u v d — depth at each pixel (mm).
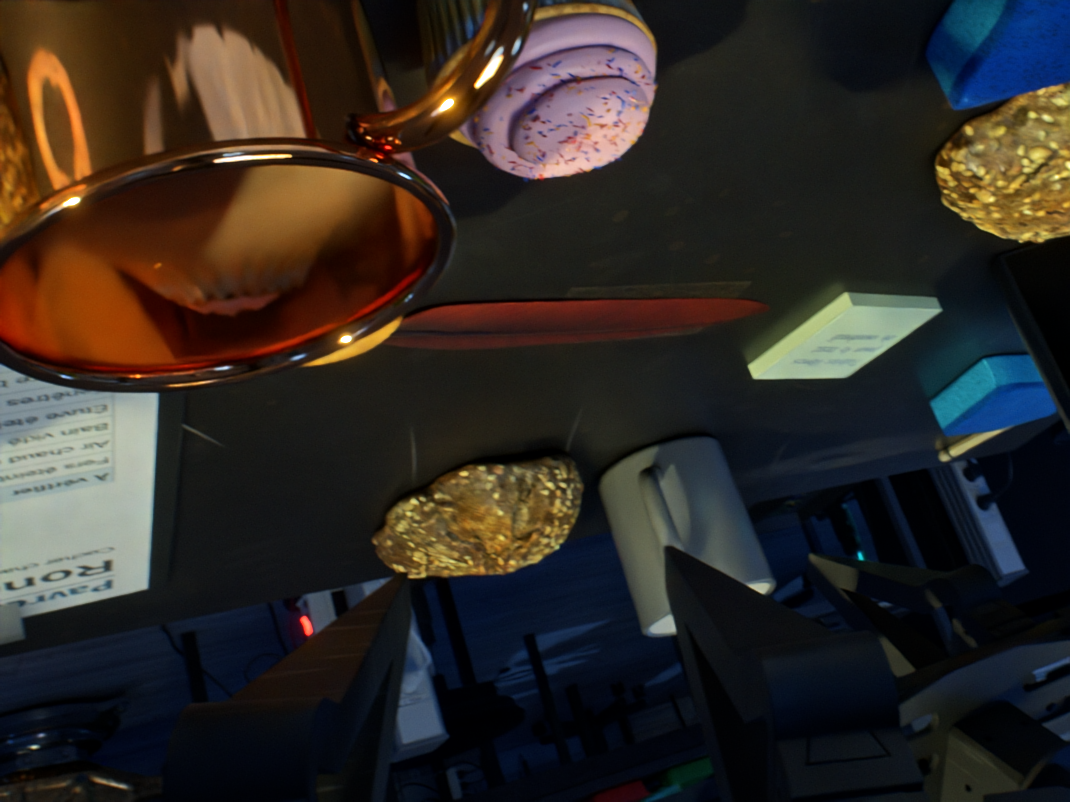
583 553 3877
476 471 683
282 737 190
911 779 191
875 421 900
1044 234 586
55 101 232
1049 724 450
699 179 510
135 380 281
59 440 502
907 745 198
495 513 692
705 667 249
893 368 809
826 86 482
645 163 484
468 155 438
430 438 642
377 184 298
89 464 528
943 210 622
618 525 766
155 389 284
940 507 3227
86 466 528
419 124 239
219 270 302
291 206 309
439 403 609
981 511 3000
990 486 3267
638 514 755
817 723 200
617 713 6219
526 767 4648
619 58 342
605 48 340
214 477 591
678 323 623
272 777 188
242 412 545
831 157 533
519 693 5421
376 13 361
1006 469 3324
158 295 294
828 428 874
